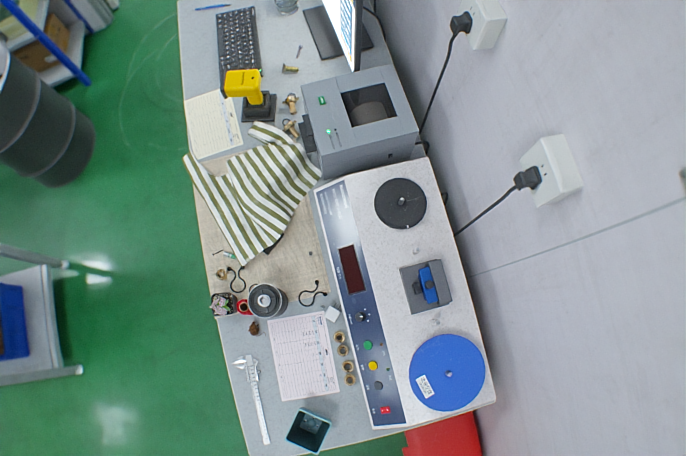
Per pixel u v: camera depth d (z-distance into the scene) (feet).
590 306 1.780
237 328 3.229
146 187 6.137
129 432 5.236
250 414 3.061
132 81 6.630
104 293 5.744
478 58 2.362
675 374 1.200
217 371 5.468
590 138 1.525
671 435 1.214
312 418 3.036
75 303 5.707
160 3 7.070
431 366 2.764
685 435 1.129
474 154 2.869
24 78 4.439
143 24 6.952
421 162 3.217
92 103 6.555
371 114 3.219
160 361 5.501
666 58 0.990
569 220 1.841
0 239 5.979
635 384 1.465
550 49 1.615
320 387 3.108
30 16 4.958
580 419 1.991
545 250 2.146
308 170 3.500
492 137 2.497
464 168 3.144
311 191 3.491
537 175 1.784
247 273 3.332
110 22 6.963
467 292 2.971
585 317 1.840
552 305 2.179
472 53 2.422
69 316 5.657
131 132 6.380
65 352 5.519
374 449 5.181
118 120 6.446
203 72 3.807
